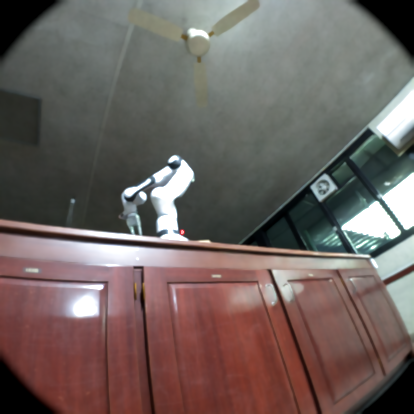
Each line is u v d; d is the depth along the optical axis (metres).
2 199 3.076
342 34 1.919
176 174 1.344
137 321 0.660
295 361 0.808
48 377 0.446
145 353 0.613
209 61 2.138
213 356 0.680
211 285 0.853
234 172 3.192
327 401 0.748
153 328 0.651
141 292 0.724
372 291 1.441
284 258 1.202
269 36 1.971
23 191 3.066
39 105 2.206
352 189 3.710
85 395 0.463
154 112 2.513
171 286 0.769
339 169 3.345
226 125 2.661
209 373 0.640
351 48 2.012
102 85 2.236
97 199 3.503
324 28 1.893
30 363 0.444
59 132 2.524
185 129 2.683
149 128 2.656
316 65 2.160
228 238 4.408
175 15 1.827
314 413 0.693
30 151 2.610
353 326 1.106
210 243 0.977
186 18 1.849
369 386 0.886
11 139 2.407
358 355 0.986
